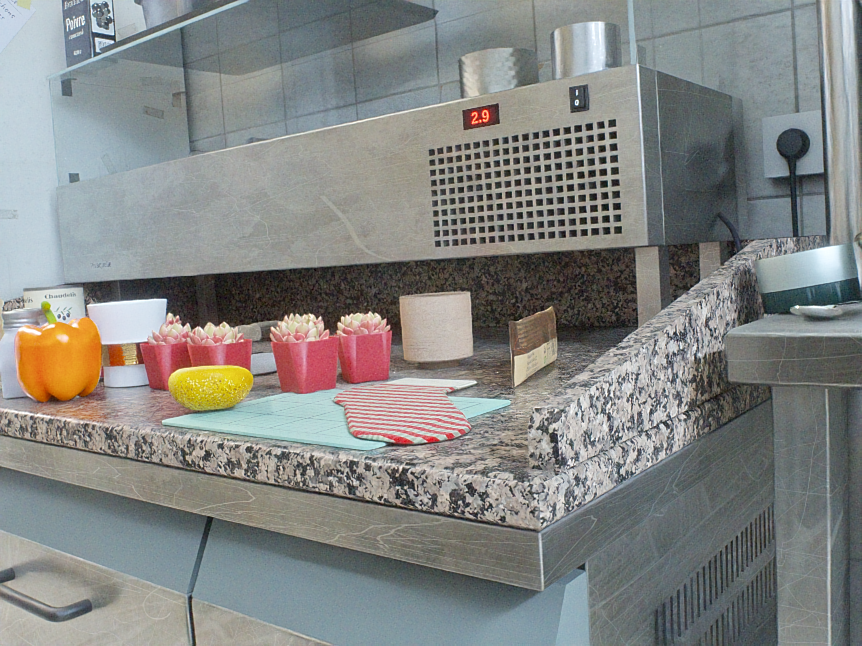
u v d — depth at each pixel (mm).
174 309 1820
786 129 1085
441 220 1038
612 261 1265
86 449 754
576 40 923
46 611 771
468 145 1013
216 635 667
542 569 464
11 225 1578
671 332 595
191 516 721
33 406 851
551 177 954
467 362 975
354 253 1134
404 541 525
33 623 875
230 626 654
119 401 848
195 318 1862
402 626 556
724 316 681
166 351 895
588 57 921
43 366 851
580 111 904
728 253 1156
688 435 620
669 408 592
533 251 962
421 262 1493
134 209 1445
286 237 1214
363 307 1591
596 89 892
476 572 492
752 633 775
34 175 1613
